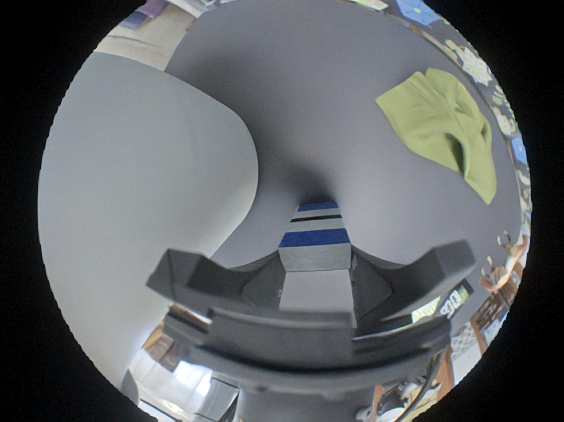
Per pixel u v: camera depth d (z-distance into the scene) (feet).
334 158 0.603
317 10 0.316
